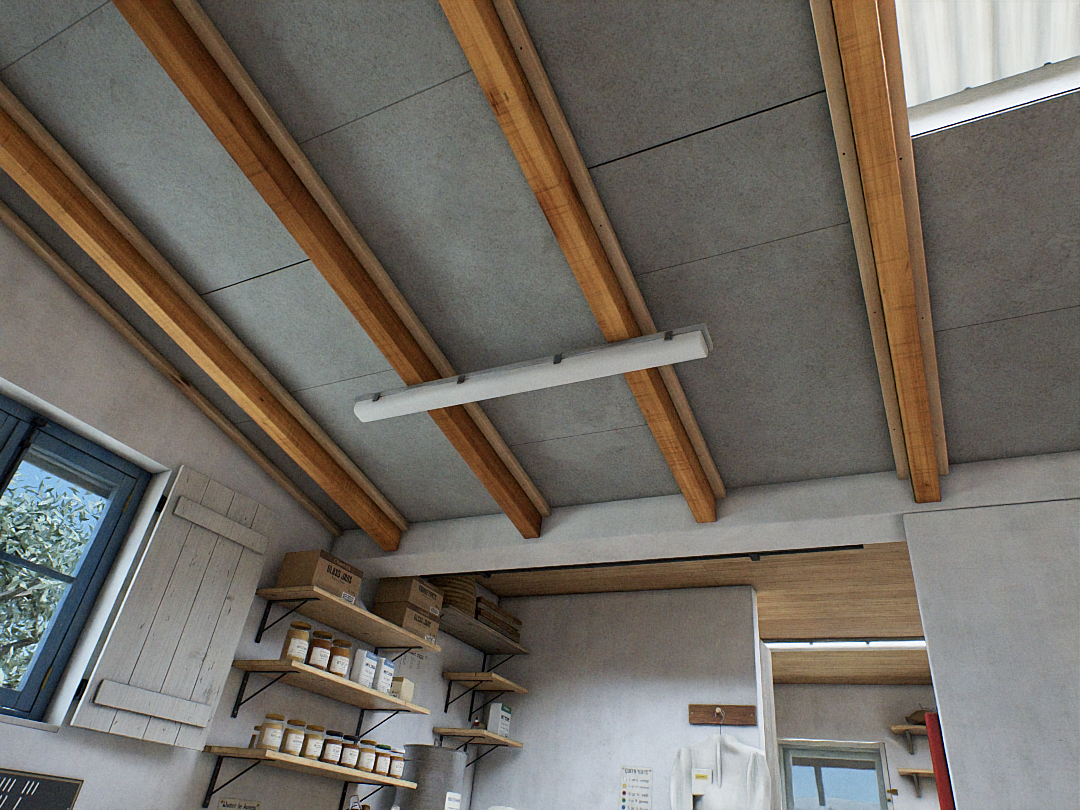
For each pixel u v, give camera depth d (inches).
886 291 67.18
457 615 143.36
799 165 64.92
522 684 163.46
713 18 57.57
